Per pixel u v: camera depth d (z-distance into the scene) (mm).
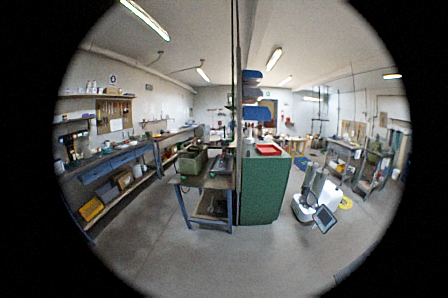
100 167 756
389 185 768
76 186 489
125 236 650
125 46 1022
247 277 509
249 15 956
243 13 923
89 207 556
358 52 846
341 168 1673
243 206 1075
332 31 770
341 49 1072
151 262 497
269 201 1049
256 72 851
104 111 1151
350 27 467
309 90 4811
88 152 698
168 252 688
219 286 415
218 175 1061
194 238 942
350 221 746
